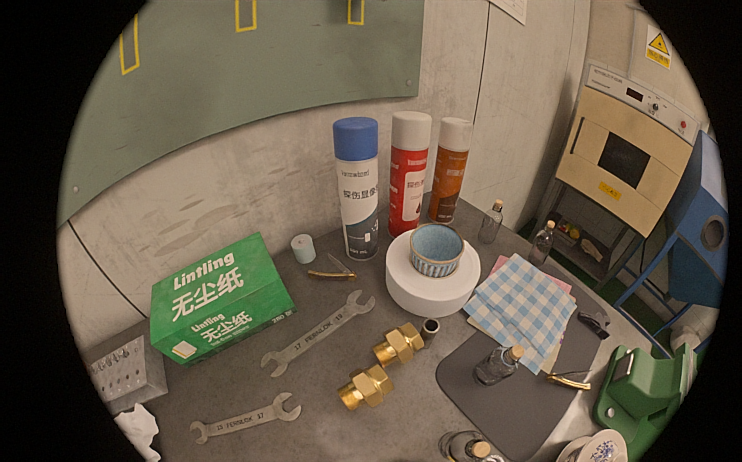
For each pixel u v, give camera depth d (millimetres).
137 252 223
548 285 345
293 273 389
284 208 400
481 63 484
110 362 121
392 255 363
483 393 238
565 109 1137
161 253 262
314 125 347
